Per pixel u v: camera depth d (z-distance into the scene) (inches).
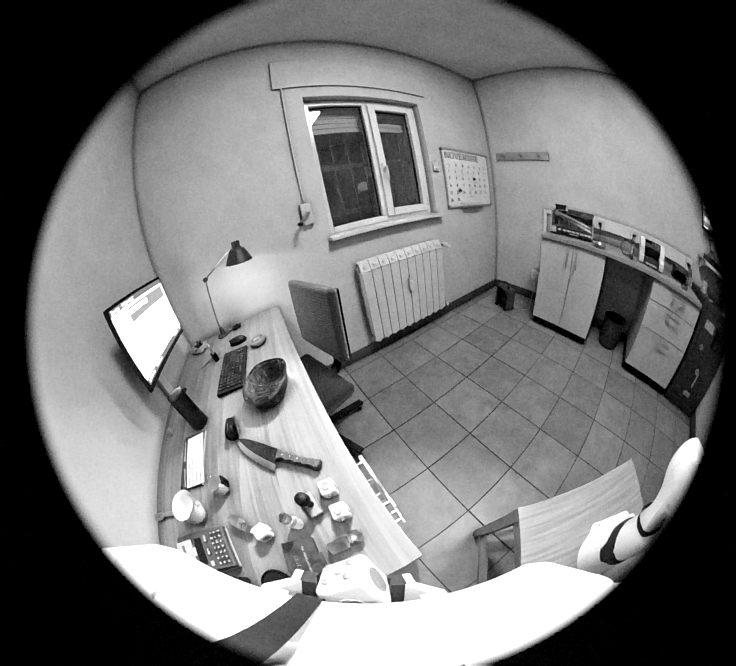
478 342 70.41
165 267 33.56
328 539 10.98
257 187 39.03
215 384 29.13
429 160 57.82
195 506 10.27
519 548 9.53
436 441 44.68
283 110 31.81
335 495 14.33
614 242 40.07
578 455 28.65
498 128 56.71
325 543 10.67
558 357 54.63
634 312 40.12
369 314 66.25
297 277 53.68
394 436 48.12
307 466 16.63
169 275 34.87
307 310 39.88
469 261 86.35
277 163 38.66
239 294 47.07
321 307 35.42
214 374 31.58
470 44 19.96
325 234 52.89
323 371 44.50
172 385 28.81
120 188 14.03
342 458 17.36
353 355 72.88
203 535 8.46
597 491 9.52
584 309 49.65
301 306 41.19
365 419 53.83
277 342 36.77
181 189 28.62
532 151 51.65
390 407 55.79
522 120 45.24
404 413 53.31
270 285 50.66
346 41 22.89
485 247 89.03
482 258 90.62
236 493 14.13
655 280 21.38
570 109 24.23
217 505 12.60
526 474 31.31
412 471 39.68
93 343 10.05
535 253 76.15
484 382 55.72
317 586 2.25
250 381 26.22
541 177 55.57
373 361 72.96
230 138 29.32
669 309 17.82
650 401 24.21
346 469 16.37
